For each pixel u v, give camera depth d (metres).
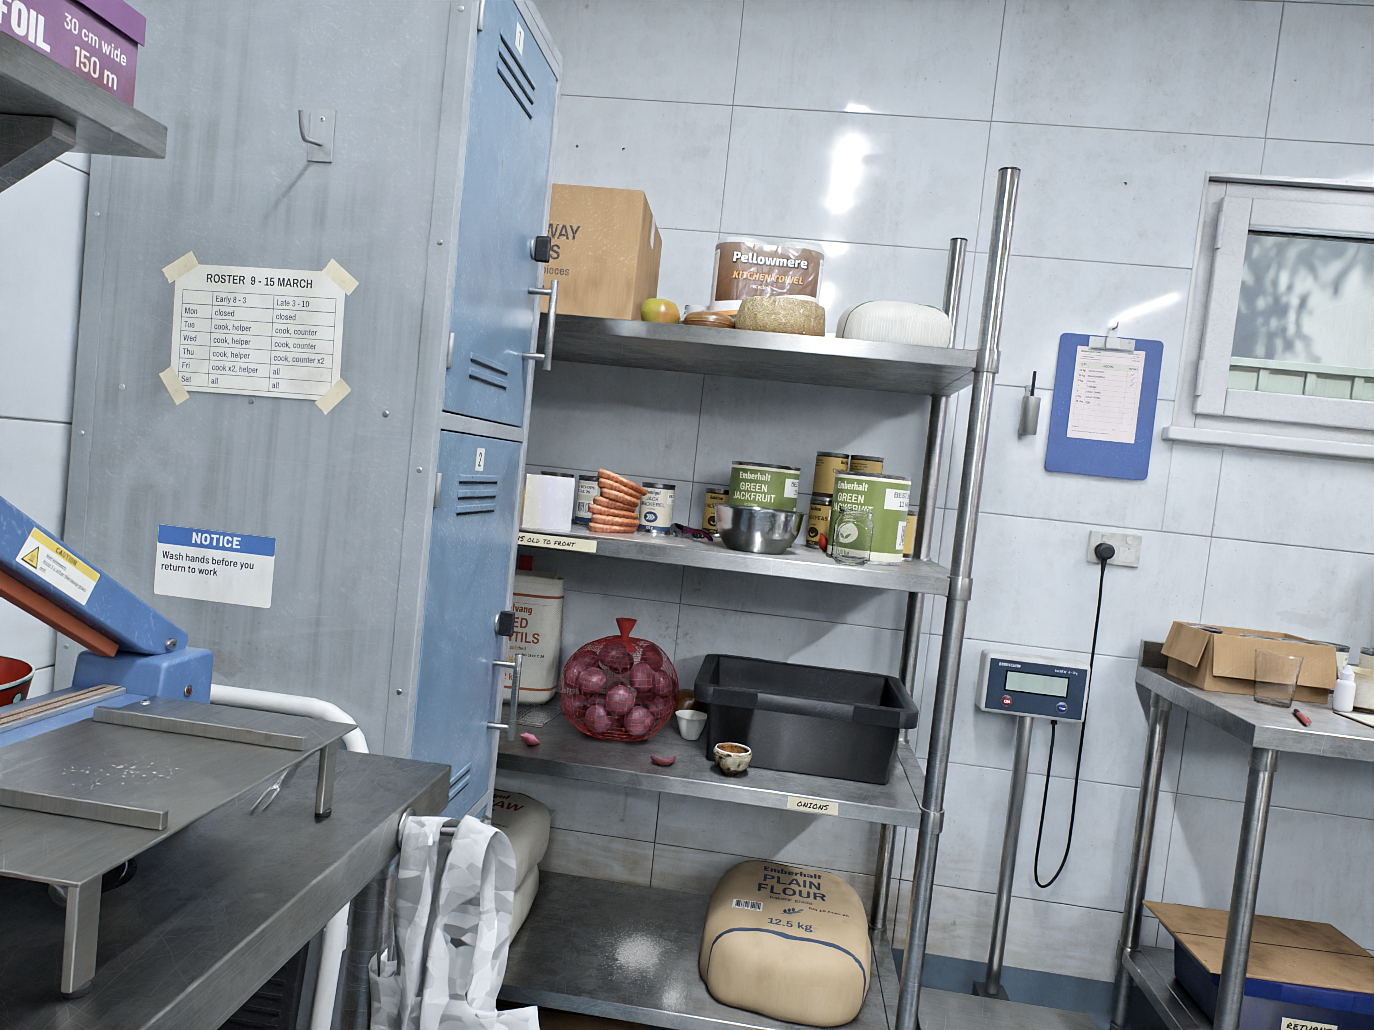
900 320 1.671
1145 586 2.069
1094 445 2.057
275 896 0.556
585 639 2.219
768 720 1.765
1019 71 2.055
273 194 1.039
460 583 1.172
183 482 1.065
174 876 0.568
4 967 0.458
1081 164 2.049
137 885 0.552
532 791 2.248
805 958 1.706
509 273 1.230
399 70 1.017
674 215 2.154
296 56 1.030
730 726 1.776
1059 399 2.063
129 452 1.071
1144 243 2.041
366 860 0.656
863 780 1.757
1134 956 2.004
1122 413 2.048
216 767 0.580
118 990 0.450
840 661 2.152
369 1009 0.777
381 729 1.050
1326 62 1.985
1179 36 2.016
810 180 2.116
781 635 2.165
